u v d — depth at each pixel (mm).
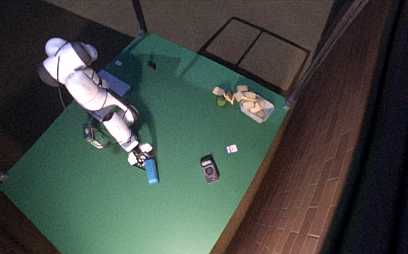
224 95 1231
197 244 952
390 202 127
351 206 141
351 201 143
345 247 117
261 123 1225
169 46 1487
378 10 968
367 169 139
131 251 932
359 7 610
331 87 1189
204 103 1281
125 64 1420
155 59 1435
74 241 942
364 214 118
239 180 1086
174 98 1297
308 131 1249
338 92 1017
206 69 1393
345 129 737
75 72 703
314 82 1805
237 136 1191
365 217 116
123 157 1137
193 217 1007
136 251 932
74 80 686
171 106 1273
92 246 935
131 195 1049
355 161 161
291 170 1185
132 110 981
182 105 1276
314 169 851
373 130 168
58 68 673
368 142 163
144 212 1014
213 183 1080
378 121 157
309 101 1644
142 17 1420
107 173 1097
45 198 1028
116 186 1068
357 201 131
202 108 1267
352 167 161
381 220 115
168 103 1282
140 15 1388
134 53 1463
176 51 1465
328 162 748
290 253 641
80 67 731
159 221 997
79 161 1123
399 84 160
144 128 1211
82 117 1243
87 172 1096
